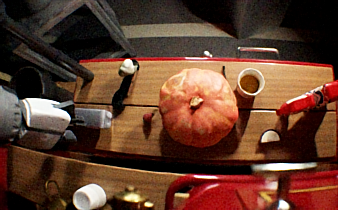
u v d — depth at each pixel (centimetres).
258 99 54.6
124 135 57.7
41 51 40.2
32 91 79.8
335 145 48.5
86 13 168.1
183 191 35.2
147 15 157.9
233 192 25.7
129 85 58.6
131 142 57.1
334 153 48.1
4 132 26.6
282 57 136.8
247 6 104.7
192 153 54.3
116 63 62.5
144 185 47.1
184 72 50.6
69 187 49.4
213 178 34.2
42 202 49.6
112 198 25.1
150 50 151.3
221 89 47.0
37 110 33.7
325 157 48.6
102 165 49.6
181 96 47.3
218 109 45.8
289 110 46.7
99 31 132.1
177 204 27.6
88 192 43.0
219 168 72.6
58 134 40.1
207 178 34.3
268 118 53.2
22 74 70.0
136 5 161.6
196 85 47.5
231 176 34.1
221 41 145.2
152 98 58.7
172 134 48.5
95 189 45.8
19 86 72.5
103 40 130.1
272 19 124.9
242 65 57.0
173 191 34.5
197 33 148.9
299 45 136.6
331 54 131.5
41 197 49.9
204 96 46.6
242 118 54.2
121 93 58.8
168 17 154.9
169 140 55.8
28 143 35.3
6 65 174.1
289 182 17.1
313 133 50.4
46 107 36.0
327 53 132.2
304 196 20.5
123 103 59.2
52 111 36.7
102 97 60.9
